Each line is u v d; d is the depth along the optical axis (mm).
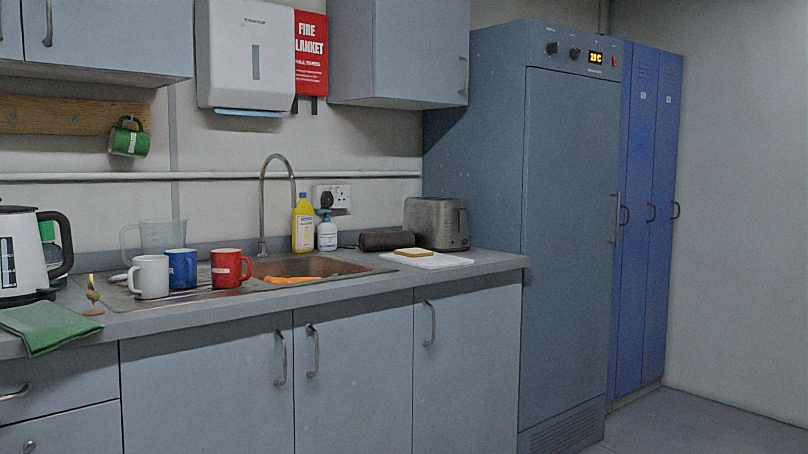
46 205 1585
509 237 2122
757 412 2836
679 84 2963
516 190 2083
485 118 2174
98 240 1677
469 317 1885
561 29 2097
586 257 2342
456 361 1864
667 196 2988
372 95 1920
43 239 1412
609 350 2743
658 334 3063
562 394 2317
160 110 1756
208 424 1332
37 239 1286
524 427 2169
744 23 2771
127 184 1714
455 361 1860
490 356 1973
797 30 2607
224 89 1748
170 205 1801
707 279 2978
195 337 1293
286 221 2071
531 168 2056
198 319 1258
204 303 1313
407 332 1712
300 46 1996
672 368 3150
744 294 2848
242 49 1769
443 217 2054
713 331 2972
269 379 1425
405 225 2213
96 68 1373
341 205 2169
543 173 2104
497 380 2010
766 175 2740
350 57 1996
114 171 1688
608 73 2325
